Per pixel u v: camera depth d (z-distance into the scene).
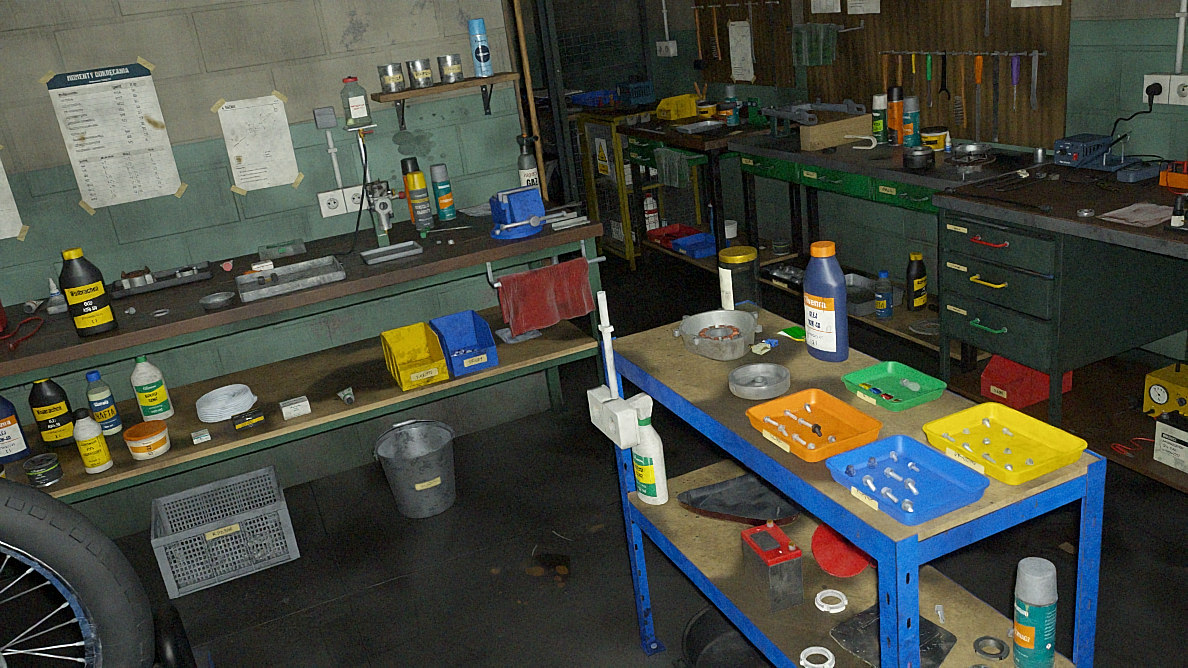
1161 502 2.750
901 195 3.400
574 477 3.346
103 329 2.588
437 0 3.304
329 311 3.444
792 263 4.684
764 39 4.710
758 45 4.771
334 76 3.235
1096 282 2.727
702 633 2.401
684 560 2.034
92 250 3.086
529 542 2.986
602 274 5.627
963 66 3.514
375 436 3.644
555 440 3.640
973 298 3.133
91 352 2.535
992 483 1.404
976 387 3.152
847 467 1.466
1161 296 2.857
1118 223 2.460
